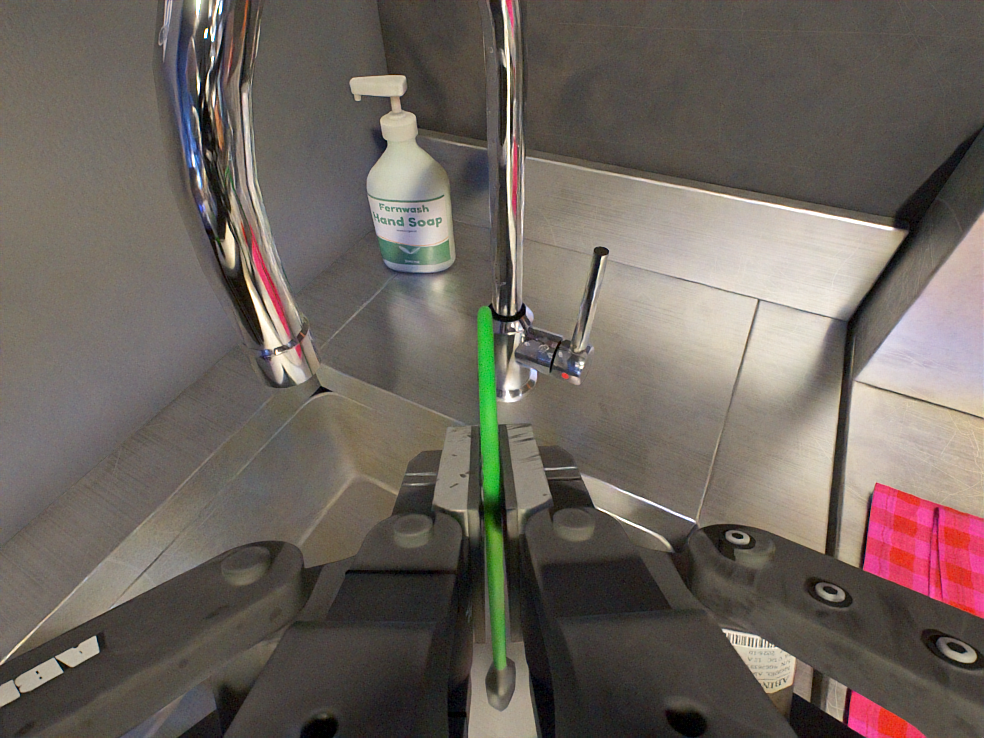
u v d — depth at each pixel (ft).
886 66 1.198
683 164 1.568
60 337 1.182
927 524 1.125
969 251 1.089
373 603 0.167
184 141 0.421
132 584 1.276
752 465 1.264
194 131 0.419
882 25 1.155
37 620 1.098
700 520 1.177
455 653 0.204
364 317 1.709
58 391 1.217
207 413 1.463
